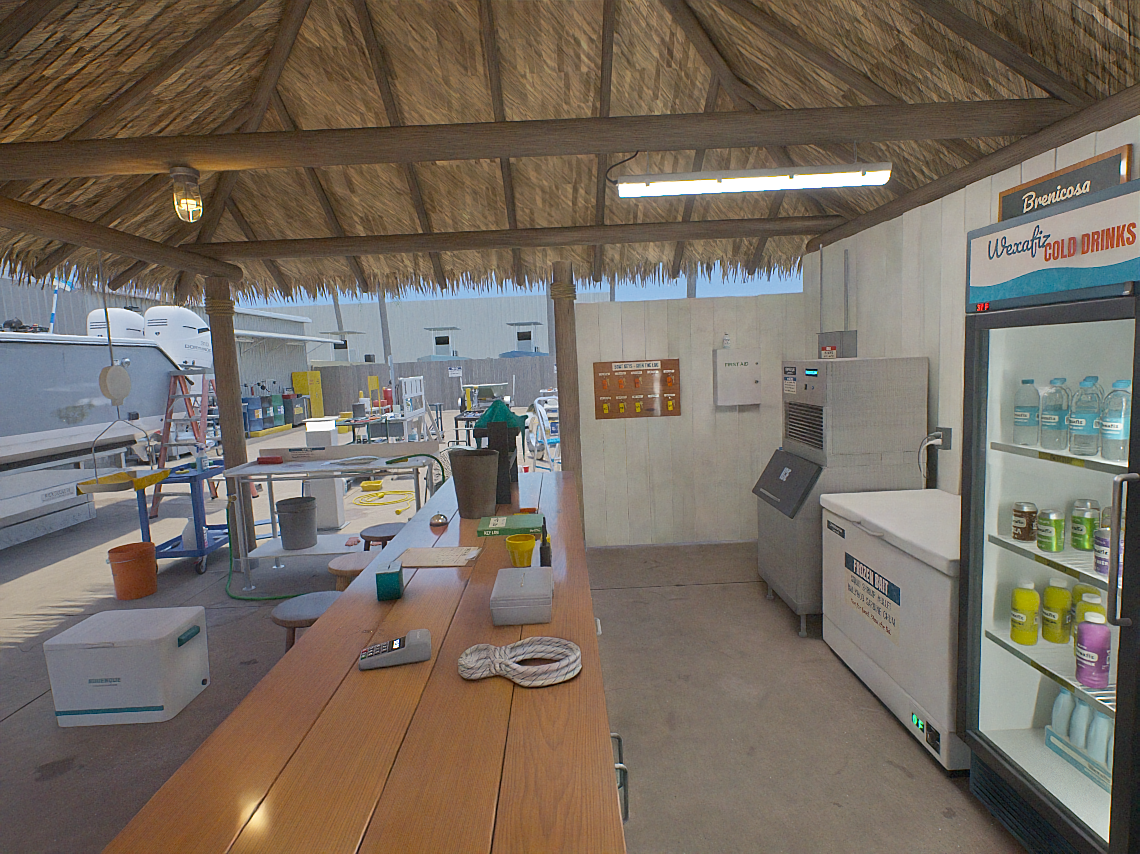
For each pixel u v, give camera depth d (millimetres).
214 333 4993
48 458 6321
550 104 4269
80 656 2918
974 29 2676
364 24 3635
